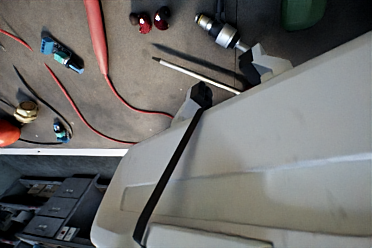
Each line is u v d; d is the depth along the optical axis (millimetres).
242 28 165
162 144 102
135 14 161
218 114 76
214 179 62
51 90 264
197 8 160
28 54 227
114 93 247
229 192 55
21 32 207
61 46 207
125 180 116
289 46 169
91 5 159
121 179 121
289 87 55
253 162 51
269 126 53
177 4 161
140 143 132
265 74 77
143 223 54
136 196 99
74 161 2263
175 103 241
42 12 187
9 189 2653
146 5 166
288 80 57
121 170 129
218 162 62
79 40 201
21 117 276
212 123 76
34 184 2772
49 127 331
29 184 2778
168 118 262
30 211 2372
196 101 128
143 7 167
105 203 110
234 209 51
